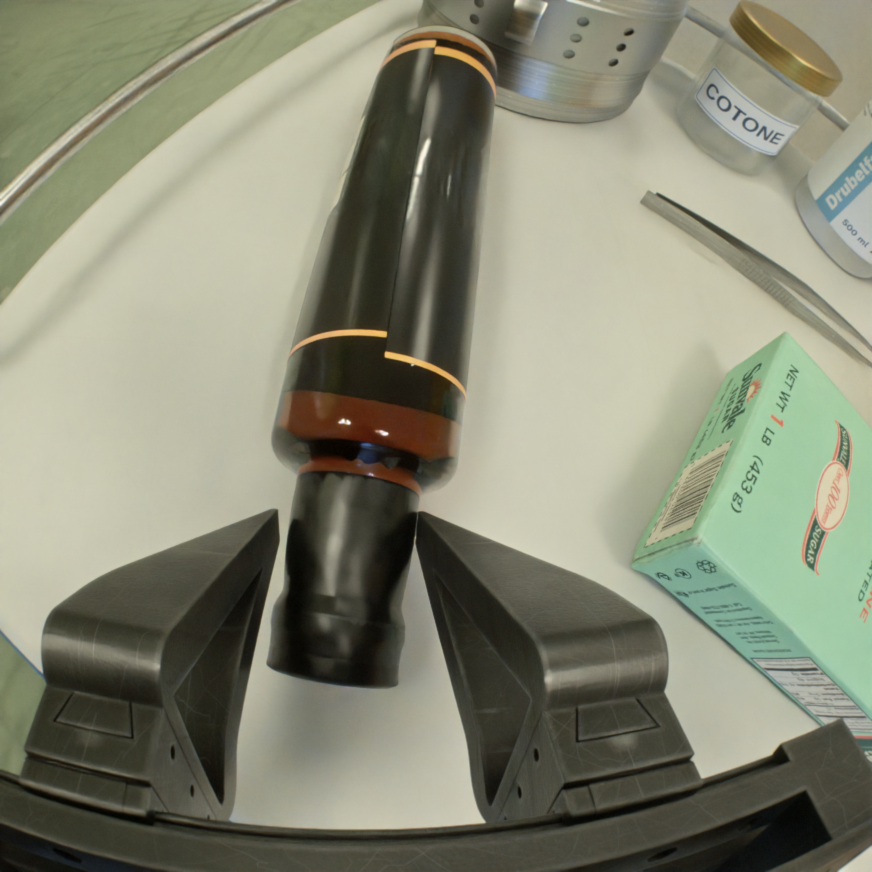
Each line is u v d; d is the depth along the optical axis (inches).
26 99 49.09
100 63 52.64
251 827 2.07
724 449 6.14
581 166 9.28
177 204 7.61
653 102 10.64
